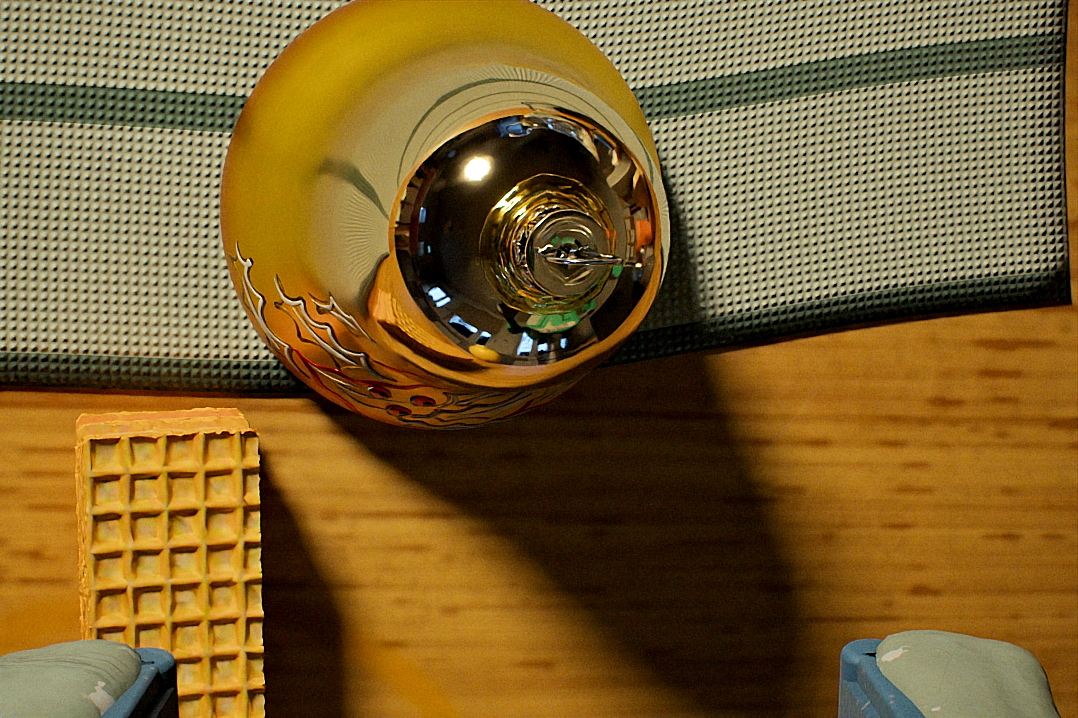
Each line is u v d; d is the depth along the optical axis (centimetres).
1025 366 37.1
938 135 36.0
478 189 27.6
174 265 33.1
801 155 35.4
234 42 32.9
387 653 34.8
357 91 30.9
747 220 35.4
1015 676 14.2
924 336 36.5
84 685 14.1
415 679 35.0
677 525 35.9
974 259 36.5
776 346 35.9
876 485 36.7
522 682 35.5
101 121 32.6
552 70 30.5
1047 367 37.2
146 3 32.5
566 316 28.1
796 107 35.3
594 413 35.2
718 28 34.8
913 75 35.7
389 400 32.5
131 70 32.6
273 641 34.4
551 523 35.3
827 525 36.5
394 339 29.3
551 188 27.7
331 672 34.7
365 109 30.4
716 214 35.2
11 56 32.1
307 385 33.7
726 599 36.2
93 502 30.9
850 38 35.4
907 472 36.8
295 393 34.0
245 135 32.3
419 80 30.0
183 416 32.9
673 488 35.7
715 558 36.1
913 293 36.3
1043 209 36.7
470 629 35.2
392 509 34.6
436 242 27.8
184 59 32.8
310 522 34.3
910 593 37.1
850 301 36.0
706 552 36.0
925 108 35.9
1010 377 37.0
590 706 35.9
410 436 34.5
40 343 32.8
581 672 35.8
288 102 31.7
